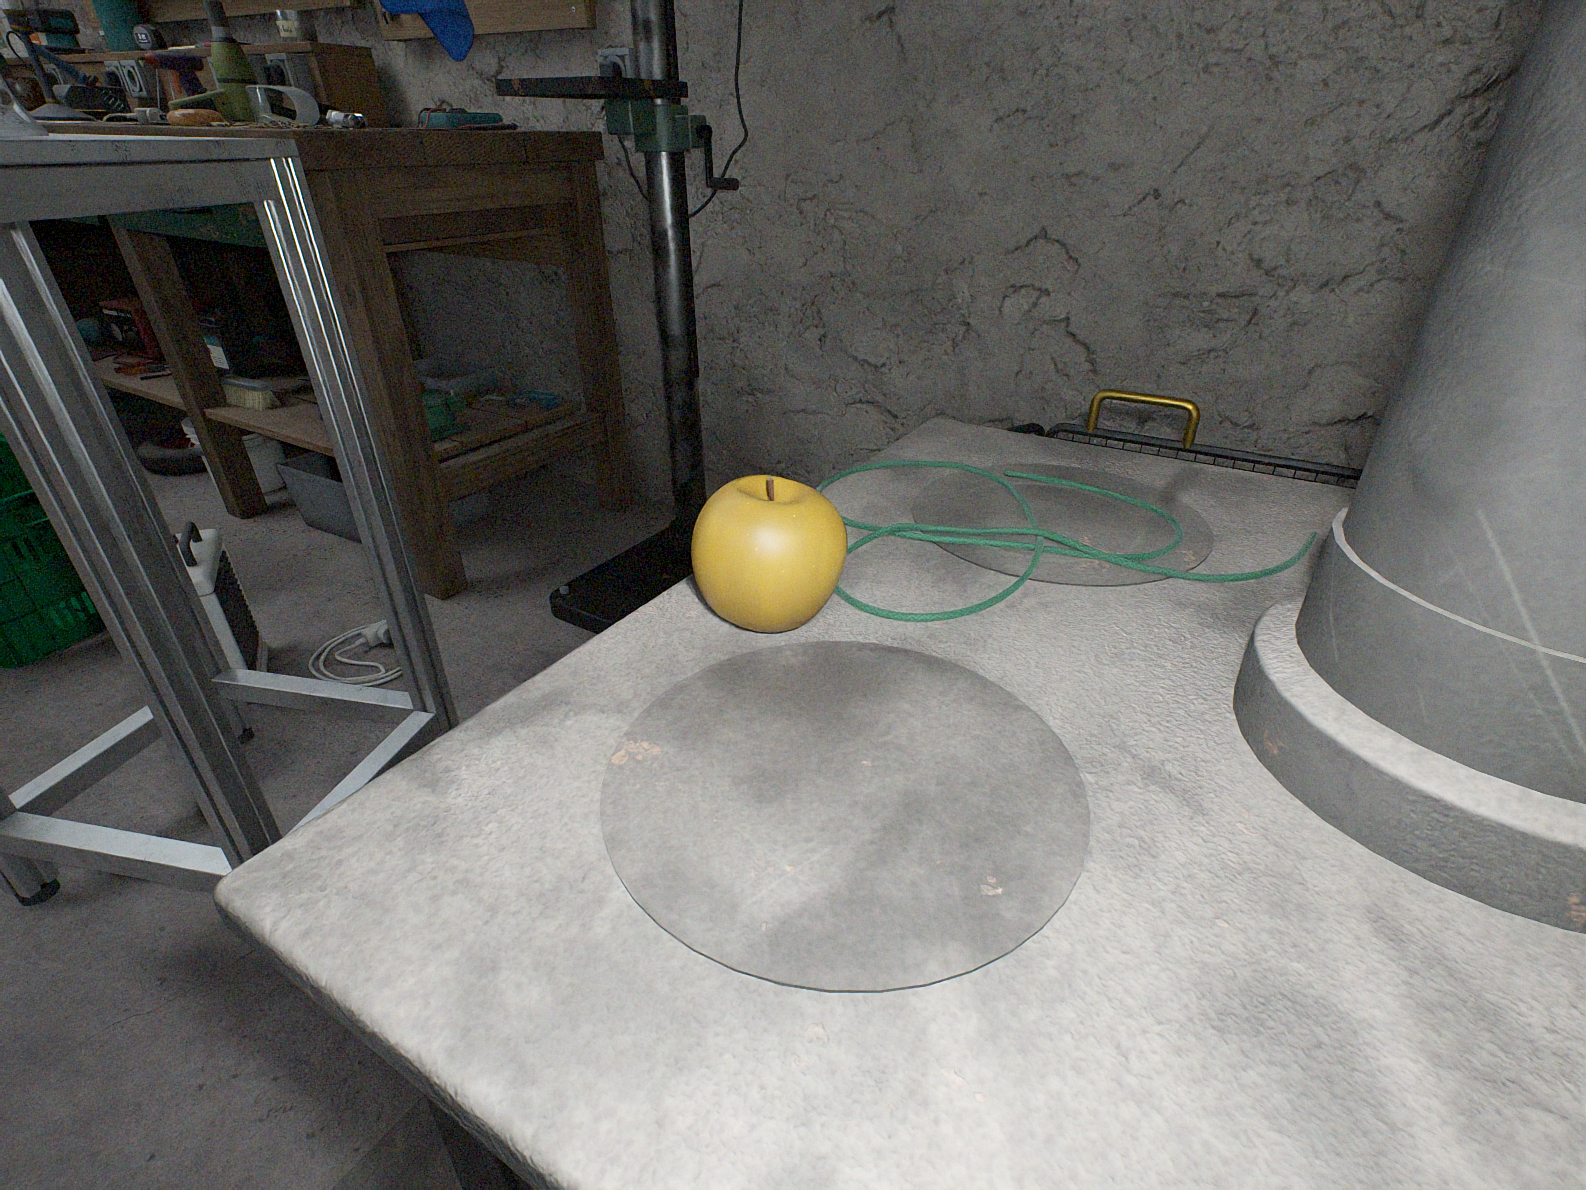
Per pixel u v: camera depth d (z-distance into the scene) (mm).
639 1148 184
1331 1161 182
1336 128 1153
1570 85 196
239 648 1397
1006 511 483
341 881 249
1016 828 264
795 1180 179
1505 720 231
